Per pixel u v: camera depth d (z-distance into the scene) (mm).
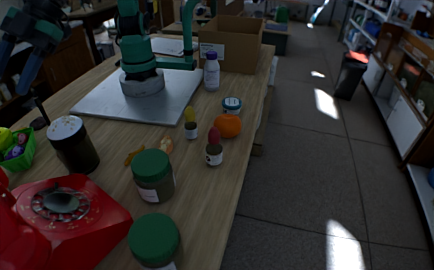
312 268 1068
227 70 829
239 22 969
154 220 288
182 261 320
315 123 2027
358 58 2072
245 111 633
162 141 497
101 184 428
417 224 1220
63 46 1802
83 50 2049
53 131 365
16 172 436
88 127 565
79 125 393
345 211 1326
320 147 1779
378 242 1154
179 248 290
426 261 1026
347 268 1055
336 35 4610
